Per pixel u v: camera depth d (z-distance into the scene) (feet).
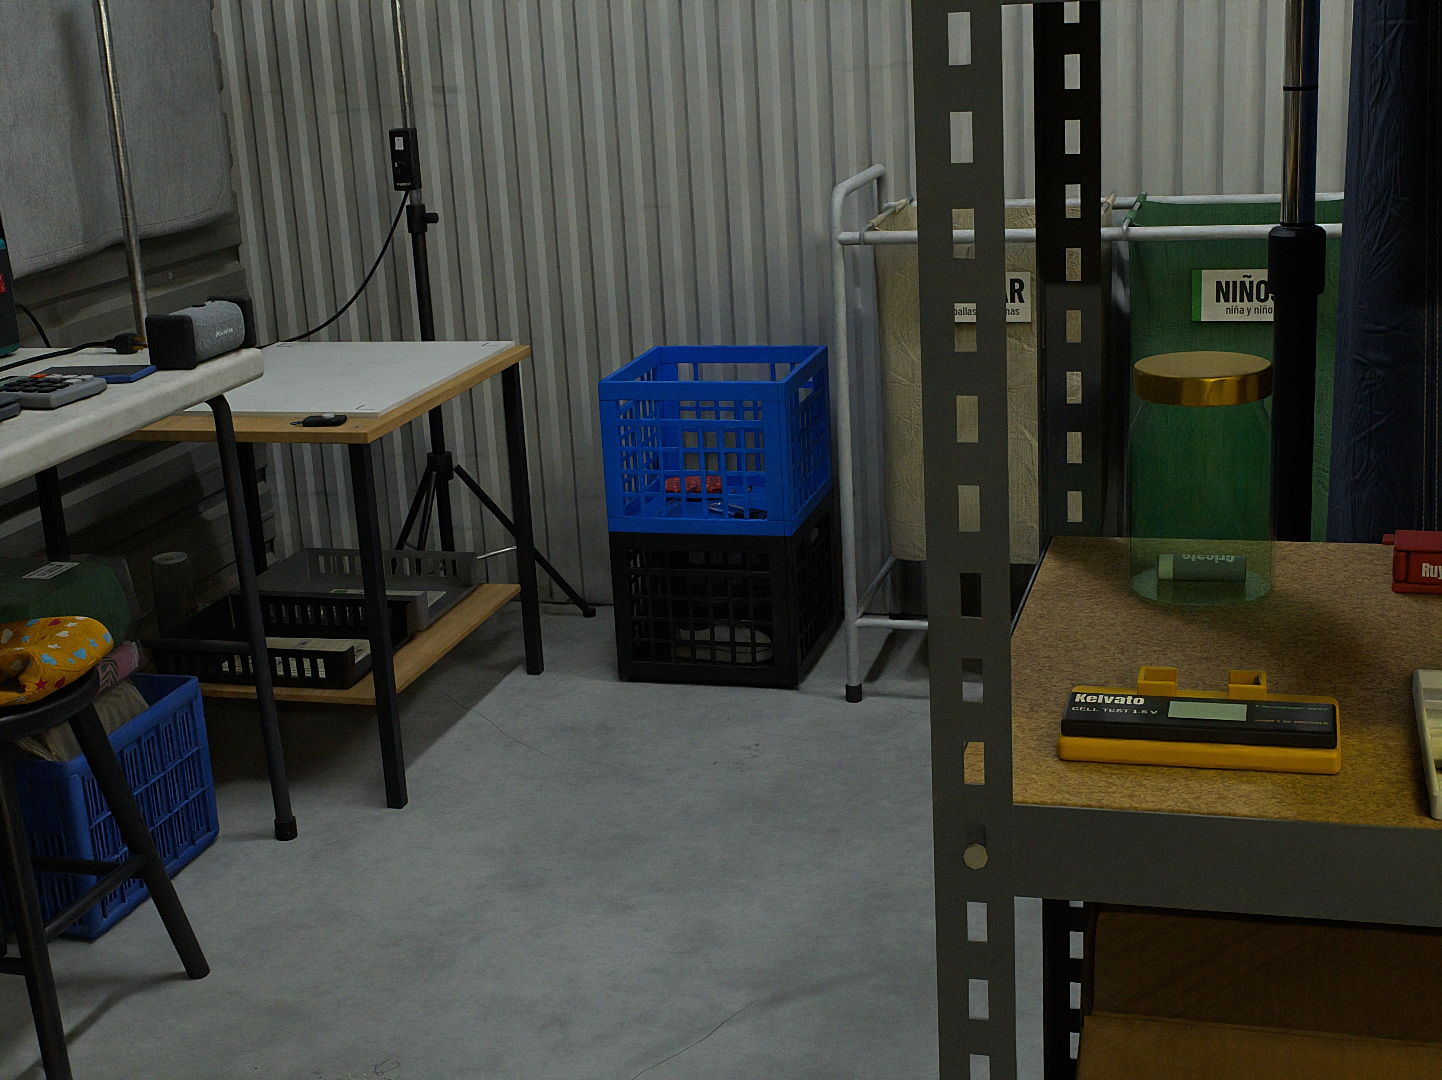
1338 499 5.440
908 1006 7.828
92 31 10.995
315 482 13.363
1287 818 2.721
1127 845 2.786
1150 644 3.420
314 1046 7.776
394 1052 7.700
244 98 12.718
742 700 11.204
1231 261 9.992
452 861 9.354
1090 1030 3.019
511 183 12.386
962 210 11.348
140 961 8.544
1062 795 2.829
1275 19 10.865
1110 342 11.606
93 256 11.346
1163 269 10.093
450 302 12.721
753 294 12.160
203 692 10.197
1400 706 3.083
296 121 12.618
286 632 10.983
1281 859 2.730
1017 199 11.351
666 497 11.981
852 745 10.471
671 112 11.972
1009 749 2.787
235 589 12.995
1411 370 3.995
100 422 7.880
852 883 8.902
